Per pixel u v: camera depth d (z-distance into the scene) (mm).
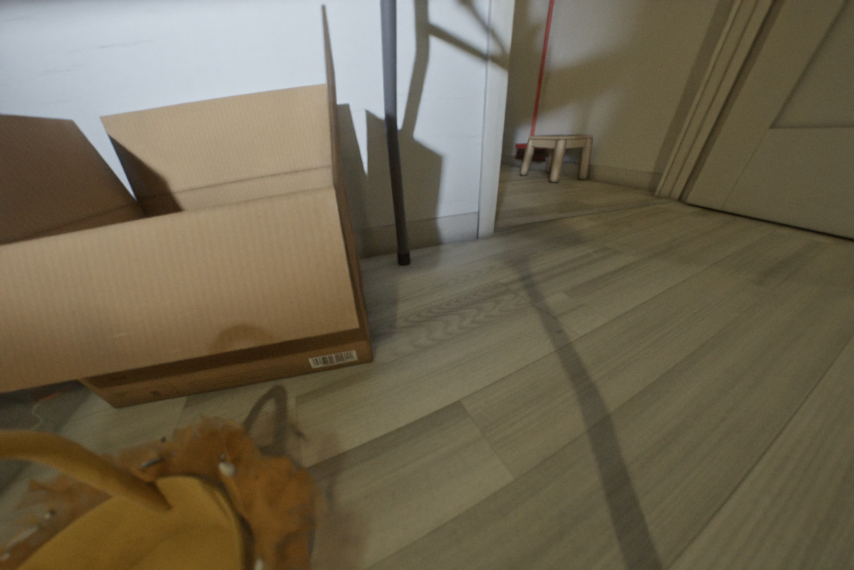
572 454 225
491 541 181
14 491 233
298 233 218
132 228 201
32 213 259
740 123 633
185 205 423
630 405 257
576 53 1157
